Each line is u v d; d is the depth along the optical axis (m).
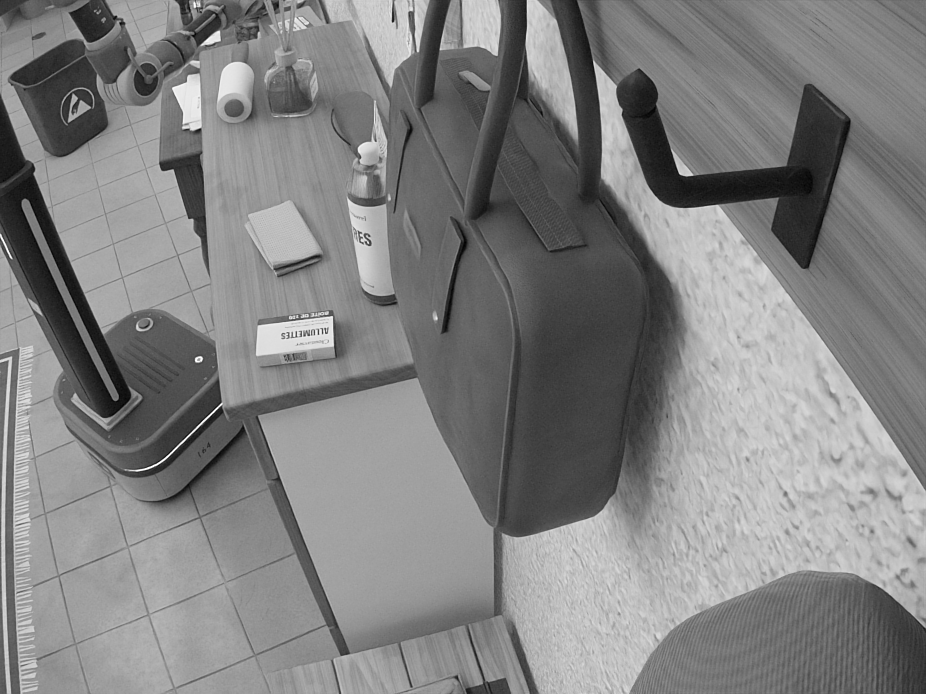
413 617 1.241
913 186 0.198
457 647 1.185
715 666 0.184
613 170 0.461
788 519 0.346
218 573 1.790
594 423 0.443
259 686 1.599
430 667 1.163
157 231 2.667
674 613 0.518
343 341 0.833
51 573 1.779
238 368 0.813
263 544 1.843
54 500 1.928
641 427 0.512
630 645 0.634
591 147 0.414
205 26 1.423
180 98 1.643
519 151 0.464
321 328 0.821
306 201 0.999
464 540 1.108
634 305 0.394
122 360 1.928
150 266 2.545
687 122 0.320
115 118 3.240
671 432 0.465
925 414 0.213
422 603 1.214
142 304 2.419
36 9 4.210
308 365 0.813
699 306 0.394
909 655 0.171
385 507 0.996
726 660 0.183
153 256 2.576
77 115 3.008
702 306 0.391
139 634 1.677
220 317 0.865
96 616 1.704
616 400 0.437
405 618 1.236
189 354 1.934
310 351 0.806
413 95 0.512
